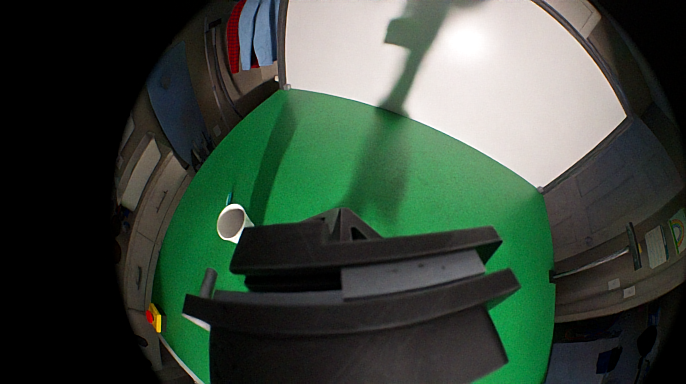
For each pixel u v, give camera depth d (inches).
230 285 10.97
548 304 20.75
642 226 17.22
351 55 18.90
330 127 22.13
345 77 22.51
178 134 16.91
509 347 16.23
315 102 23.79
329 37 15.85
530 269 22.26
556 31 7.00
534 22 7.75
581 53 7.25
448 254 1.99
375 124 24.80
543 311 19.91
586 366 28.75
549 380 42.91
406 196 20.78
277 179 16.83
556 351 50.51
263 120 19.46
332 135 21.59
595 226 34.25
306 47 17.01
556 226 52.03
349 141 21.92
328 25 13.88
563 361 42.96
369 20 13.56
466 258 1.98
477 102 22.23
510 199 27.07
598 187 34.86
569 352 42.88
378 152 22.45
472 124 25.93
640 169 16.08
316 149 19.94
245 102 42.87
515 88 17.91
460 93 21.80
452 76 19.73
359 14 12.60
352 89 24.52
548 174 28.57
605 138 15.12
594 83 9.59
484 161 29.11
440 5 10.40
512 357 15.68
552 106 17.34
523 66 14.45
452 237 2.06
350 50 18.11
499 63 15.62
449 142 28.13
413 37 15.55
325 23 13.48
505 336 16.78
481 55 15.56
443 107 24.73
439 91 22.44
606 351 23.08
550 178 29.16
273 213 15.31
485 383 13.54
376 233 3.30
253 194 15.23
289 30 13.33
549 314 20.03
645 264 13.61
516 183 29.96
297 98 23.26
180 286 7.63
